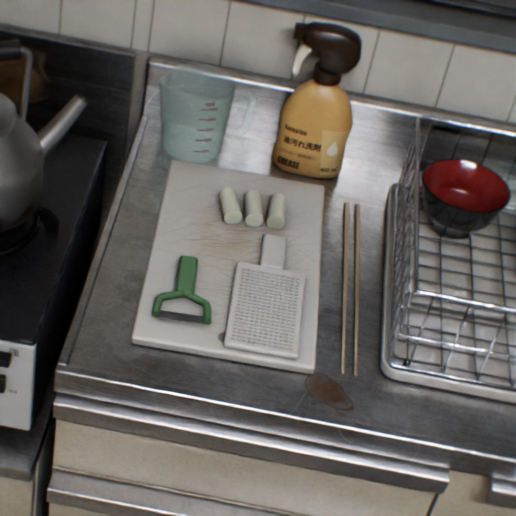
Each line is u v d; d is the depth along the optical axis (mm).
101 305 1393
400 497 1395
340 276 1494
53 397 1515
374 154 1683
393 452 1314
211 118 1574
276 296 1413
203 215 1525
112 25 1625
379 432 1300
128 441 1394
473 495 1376
